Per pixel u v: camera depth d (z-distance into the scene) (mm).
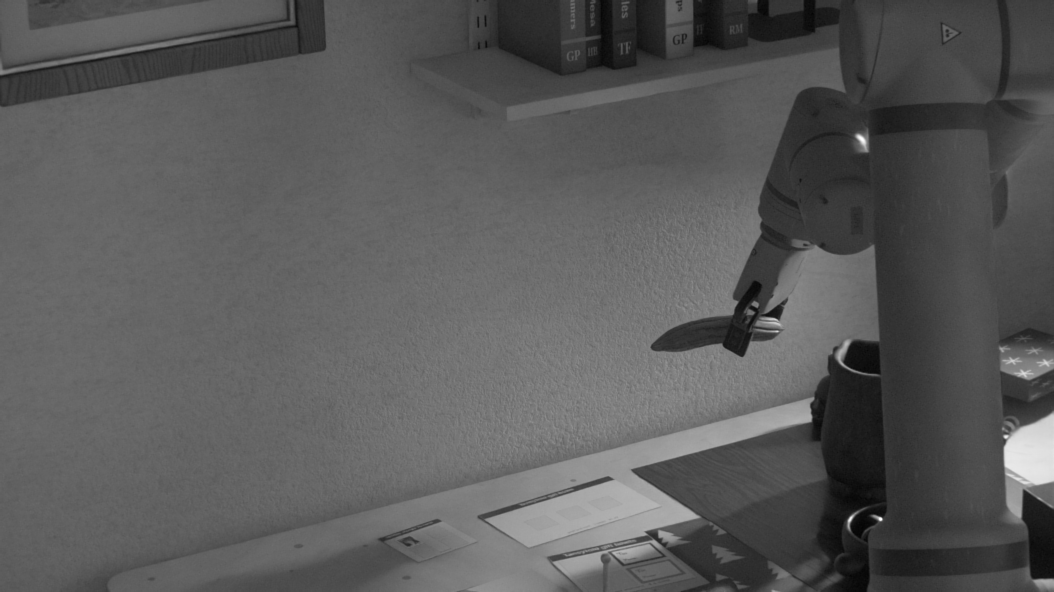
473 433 3442
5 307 3062
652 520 3323
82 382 3141
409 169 3279
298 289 3251
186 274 3168
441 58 3213
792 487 3400
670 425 3599
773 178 3275
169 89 3085
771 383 3665
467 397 3421
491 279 3386
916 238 2555
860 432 3312
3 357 3080
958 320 2549
